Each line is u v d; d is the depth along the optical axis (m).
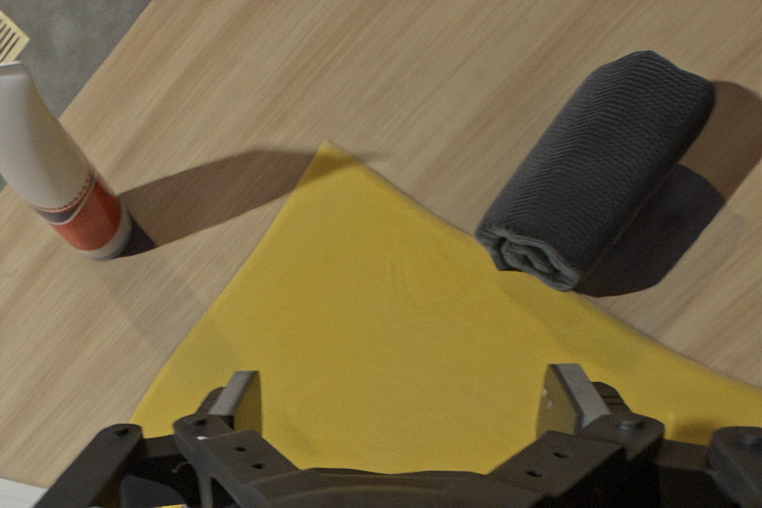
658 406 0.322
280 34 0.378
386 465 0.362
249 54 0.384
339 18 0.368
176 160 0.398
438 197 0.353
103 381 0.414
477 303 0.347
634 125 0.280
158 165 0.402
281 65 0.378
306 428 0.375
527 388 0.340
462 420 0.350
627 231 0.327
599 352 0.330
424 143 0.355
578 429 0.144
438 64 0.353
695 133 0.282
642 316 0.325
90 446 0.158
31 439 0.431
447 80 0.351
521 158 0.341
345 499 0.072
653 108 0.278
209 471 0.139
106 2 1.289
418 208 0.355
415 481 0.126
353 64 0.366
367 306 0.364
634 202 0.286
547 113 0.337
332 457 0.371
